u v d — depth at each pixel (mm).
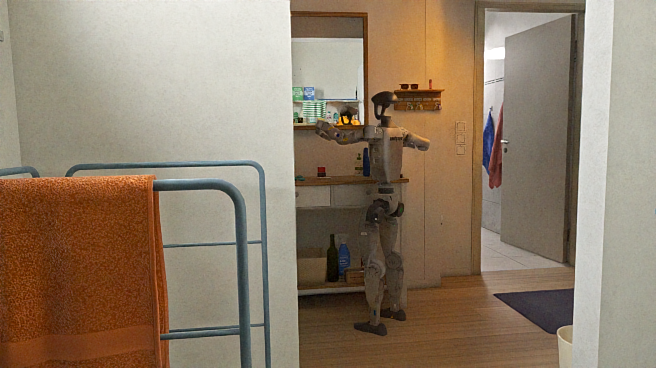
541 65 3844
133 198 582
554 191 3757
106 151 1170
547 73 3778
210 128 1198
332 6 2914
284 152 1230
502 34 4704
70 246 573
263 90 1206
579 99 3489
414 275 3173
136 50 1155
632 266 1404
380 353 2226
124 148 1175
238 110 1203
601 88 1369
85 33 1135
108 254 583
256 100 1206
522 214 4168
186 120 1188
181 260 1223
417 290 3132
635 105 1350
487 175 5108
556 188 3733
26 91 1131
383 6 2957
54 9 1121
